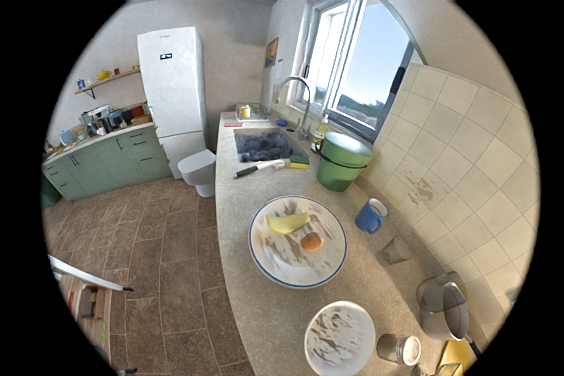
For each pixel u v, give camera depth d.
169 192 1.372
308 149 0.785
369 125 0.511
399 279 0.276
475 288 0.128
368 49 0.358
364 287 0.262
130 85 0.745
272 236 0.310
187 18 0.579
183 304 0.639
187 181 1.129
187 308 0.629
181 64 0.707
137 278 0.605
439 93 0.195
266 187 0.472
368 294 0.248
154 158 1.234
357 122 0.602
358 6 0.259
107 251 0.588
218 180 0.453
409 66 0.236
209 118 1.715
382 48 0.305
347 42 0.424
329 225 0.357
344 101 0.594
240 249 0.294
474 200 0.170
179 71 0.743
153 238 0.917
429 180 0.297
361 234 0.387
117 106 0.779
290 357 0.141
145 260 0.743
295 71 0.895
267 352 0.144
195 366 0.339
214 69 1.243
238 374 0.383
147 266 0.717
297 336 0.174
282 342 0.163
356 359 0.115
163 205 1.215
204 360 0.395
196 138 1.317
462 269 0.184
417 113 0.281
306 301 0.231
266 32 1.106
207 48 0.992
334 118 0.696
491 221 0.122
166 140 1.128
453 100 0.167
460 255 0.199
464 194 0.198
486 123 0.106
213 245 1.073
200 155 1.299
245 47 1.183
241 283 0.237
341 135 0.488
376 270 0.298
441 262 0.256
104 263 0.501
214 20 0.747
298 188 0.499
